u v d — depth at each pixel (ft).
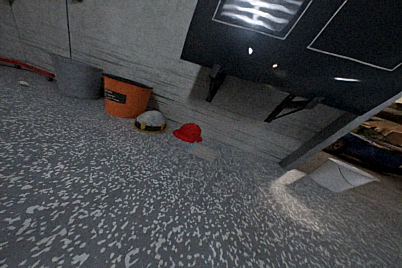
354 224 1.841
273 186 2.125
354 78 1.539
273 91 2.664
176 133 2.913
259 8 1.477
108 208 0.962
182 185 1.450
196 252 0.879
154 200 1.153
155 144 2.168
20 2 3.291
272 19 1.489
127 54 3.157
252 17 1.527
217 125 3.392
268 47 1.618
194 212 1.170
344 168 2.605
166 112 3.644
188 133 2.758
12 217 0.744
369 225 1.949
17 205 0.804
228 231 1.102
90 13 2.941
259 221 1.320
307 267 1.031
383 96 1.552
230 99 2.982
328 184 2.802
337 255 1.236
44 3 3.129
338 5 1.319
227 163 2.386
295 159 2.940
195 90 3.111
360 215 2.158
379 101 1.589
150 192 1.220
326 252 1.227
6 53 3.788
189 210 1.173
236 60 1.798
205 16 1.644
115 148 1.696
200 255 0.870
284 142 3.109
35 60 4.090
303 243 1.239
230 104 3.037
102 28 3.026
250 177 2.160
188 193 1.365
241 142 3.398
